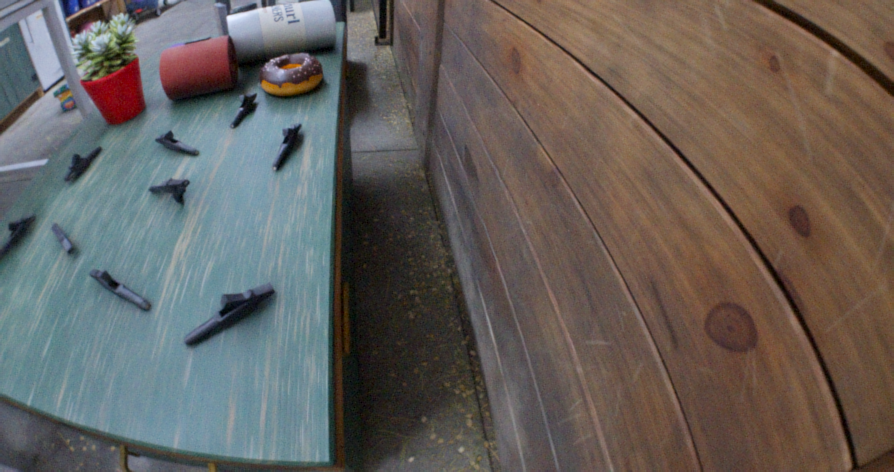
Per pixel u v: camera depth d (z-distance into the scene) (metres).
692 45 0.179
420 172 1.237
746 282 0.145
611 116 0.292
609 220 0.305
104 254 0.281
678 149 0.211
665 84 0.216
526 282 0.501
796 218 0.109
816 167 0.093
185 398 0.194
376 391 0.689
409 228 1.045
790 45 0.098
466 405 0.661
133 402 0.184
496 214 0.623
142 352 0.215
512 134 0.535
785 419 0.087
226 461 0.180
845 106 0.069
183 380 0.204
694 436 0.160
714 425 0.144
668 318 0.217
